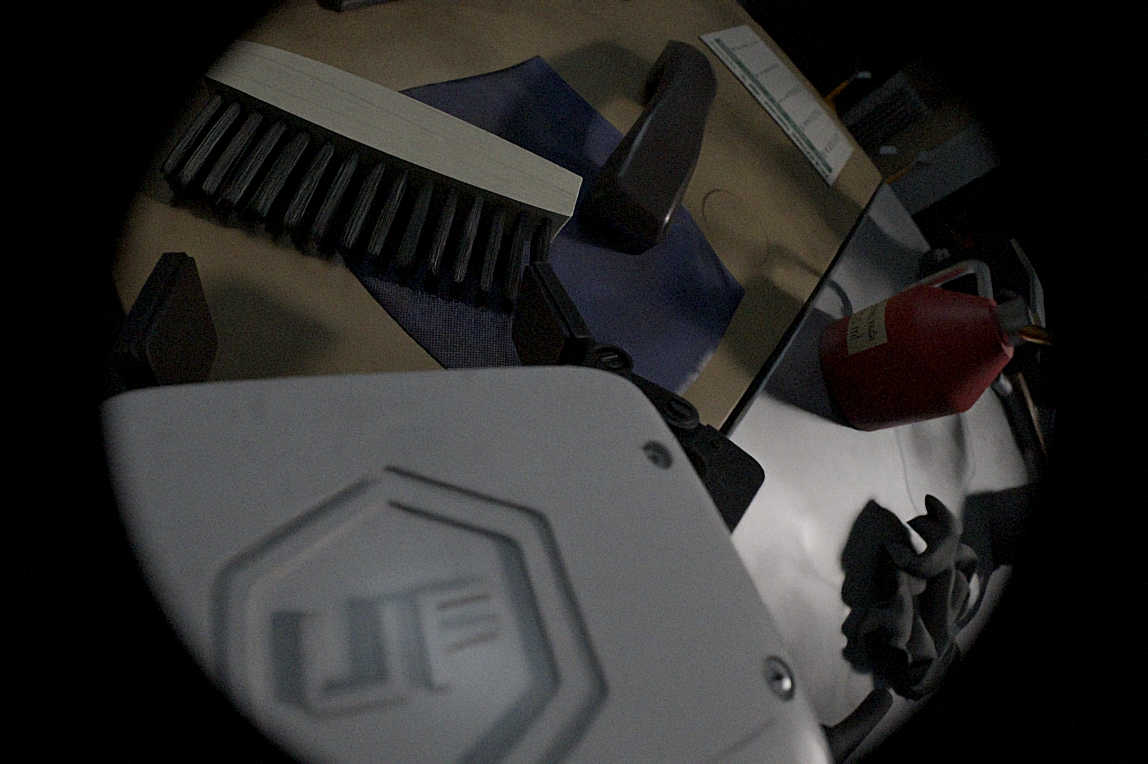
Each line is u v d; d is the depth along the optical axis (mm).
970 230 1771
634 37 324
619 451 66
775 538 231
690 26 378
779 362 276
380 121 159
